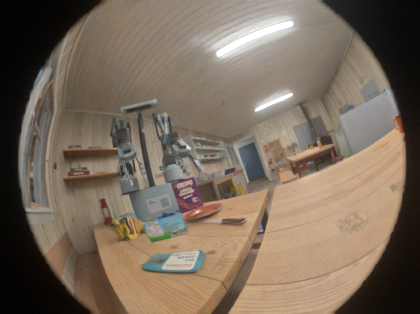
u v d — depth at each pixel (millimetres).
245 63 1460
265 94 2541
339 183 252
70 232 524
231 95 2309
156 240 355
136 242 359
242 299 84
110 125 1427
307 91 2619
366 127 391
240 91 2232
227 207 589
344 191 196
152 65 1071
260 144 4779
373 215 57
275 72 1744
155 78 1297
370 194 97
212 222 428
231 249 225
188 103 2166
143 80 1230
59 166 638
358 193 140
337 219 135
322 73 1677
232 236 285
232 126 4200
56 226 287
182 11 496
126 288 103
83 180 893
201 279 146
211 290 114
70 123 820
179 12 501
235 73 1675
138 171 1683
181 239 346
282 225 239
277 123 4348
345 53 675
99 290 172
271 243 192
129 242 360
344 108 1929
